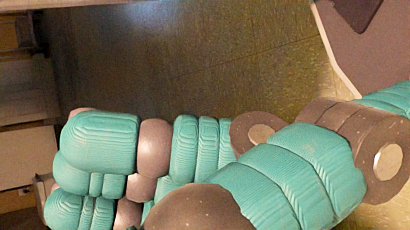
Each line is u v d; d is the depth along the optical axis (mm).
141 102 2380
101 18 2837
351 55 635
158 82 2098
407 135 82
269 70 1271
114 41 2655
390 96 89
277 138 83
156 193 118
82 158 101
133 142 101
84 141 100
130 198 118
